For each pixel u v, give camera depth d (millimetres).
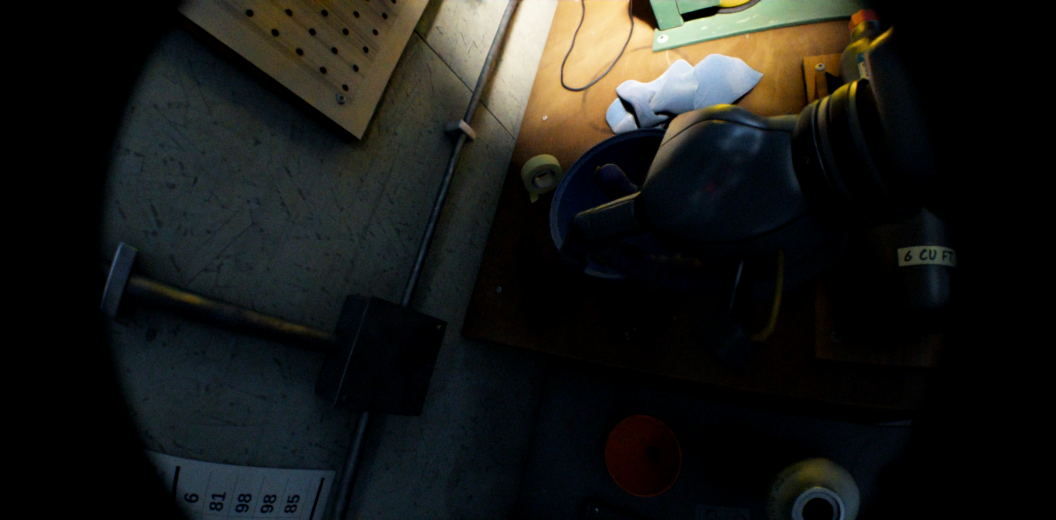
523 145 598
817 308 301
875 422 671
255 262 310
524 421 660
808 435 465
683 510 510
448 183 460
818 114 135
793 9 419
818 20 400
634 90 462
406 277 446
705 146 161
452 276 507
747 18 452
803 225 148
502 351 603
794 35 415
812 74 375
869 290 229
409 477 452
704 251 184
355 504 388
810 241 152
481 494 566
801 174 142
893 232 219
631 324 397
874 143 115
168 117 247
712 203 168
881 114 108
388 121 418
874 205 123
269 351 320
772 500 280
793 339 312
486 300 516
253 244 308
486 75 511
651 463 511
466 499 538
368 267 404
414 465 459
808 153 136
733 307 160
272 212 321
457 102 506
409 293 417
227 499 280
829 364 290
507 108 597
